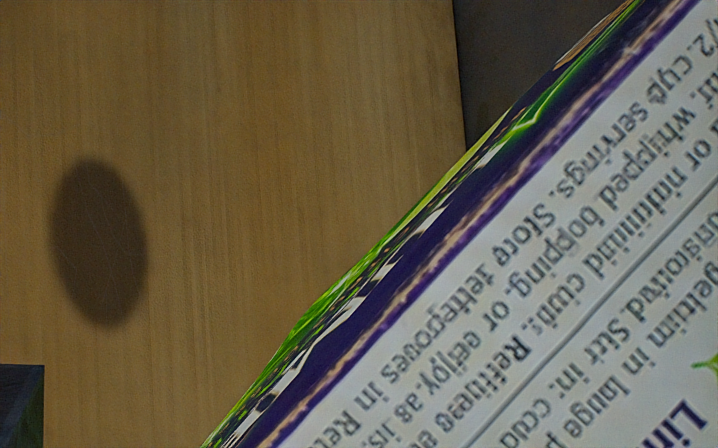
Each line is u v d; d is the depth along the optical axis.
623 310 0.147
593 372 0.147
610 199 0.147
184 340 0.511
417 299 0.147
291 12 0.567
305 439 0.146
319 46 0.570
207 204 0.528
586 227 0.147
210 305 0.520
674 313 0.147
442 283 0.147
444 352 0.146
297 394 0.149
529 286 0.147
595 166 0.147
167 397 0.503
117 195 0.509
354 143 0.570
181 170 0.525
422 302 0.146
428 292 0.147
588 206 0.147
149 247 0.512
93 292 0.497
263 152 0.546
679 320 0.147
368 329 0.147
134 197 0.513
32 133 0.497
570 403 0.147
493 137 0.199
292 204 0.548
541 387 0.147
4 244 0.483
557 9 0.583
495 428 0.146
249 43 0.553
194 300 0.517
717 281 0.148
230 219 0.532
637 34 0.149
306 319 0.210
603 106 0.148
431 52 0.601
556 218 0.147
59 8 0.513
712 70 0.148
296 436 0.146
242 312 0.526
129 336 0.500
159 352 0.505
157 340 0.506
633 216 0.147
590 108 0.148
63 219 0.496
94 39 0.518
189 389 0.508
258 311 0.530
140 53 0.526
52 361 0.483
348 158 0.567
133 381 0.498
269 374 0.198
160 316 0.508
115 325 0.498
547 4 0.586
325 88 0.568
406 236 0.190
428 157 0.588
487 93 0.598
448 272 0.147
